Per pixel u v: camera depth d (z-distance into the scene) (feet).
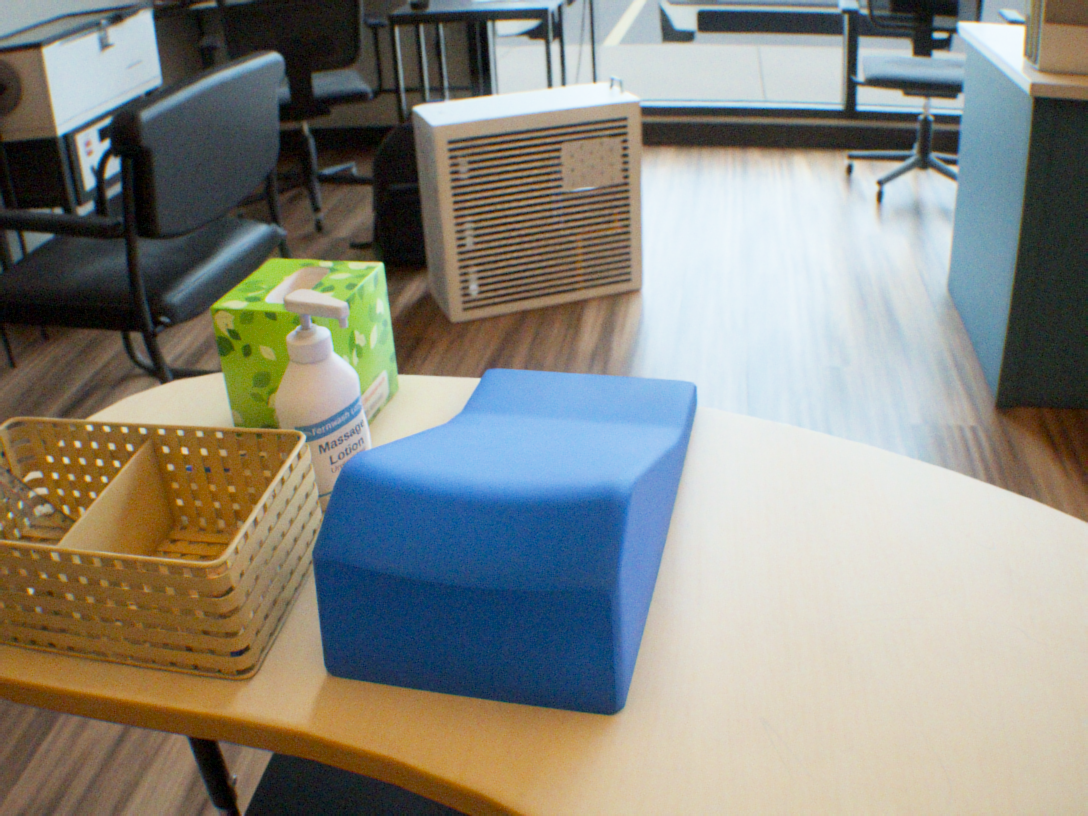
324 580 2.066
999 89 7.484
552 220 9.358
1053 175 6.764
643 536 2.171
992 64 7.658
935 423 7.530
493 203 9.215
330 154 14.943
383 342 3.126
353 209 12.610
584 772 1.899
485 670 2.056
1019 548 2.375
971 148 8.524
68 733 5.236
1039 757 1.807
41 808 4.758
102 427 2.557
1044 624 2.132
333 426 2.631
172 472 2.589
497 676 2.055
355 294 2.913
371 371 3.061
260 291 2.944
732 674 2.101
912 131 13.586
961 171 8.946
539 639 1.993
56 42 8.812
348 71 12.616
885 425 7.554
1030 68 6.793
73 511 2.718
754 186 12.554
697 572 2.403
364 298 2.971
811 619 2.229
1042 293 7.186
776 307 9.454
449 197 8.972
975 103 8.309
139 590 2.079
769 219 11.503
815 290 9.745
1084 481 6.719
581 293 9.772
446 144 8.753
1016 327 7.323
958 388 7.964
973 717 1.923
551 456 2.399
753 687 2.063
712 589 2.345
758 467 2.770
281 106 11.488
